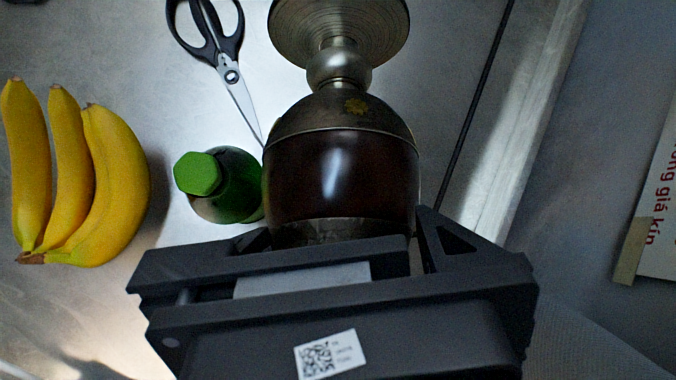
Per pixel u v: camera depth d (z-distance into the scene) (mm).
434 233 151
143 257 126
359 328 96
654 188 319
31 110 362
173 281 115
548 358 267
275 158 171
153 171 448
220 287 122
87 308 432
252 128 451
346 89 183
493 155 478
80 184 410
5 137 439
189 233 446
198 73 460
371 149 161
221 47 460
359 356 90
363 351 91
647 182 328
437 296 97
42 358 425
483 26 490
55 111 380
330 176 157
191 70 459
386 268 115
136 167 387
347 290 102
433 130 475
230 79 452
